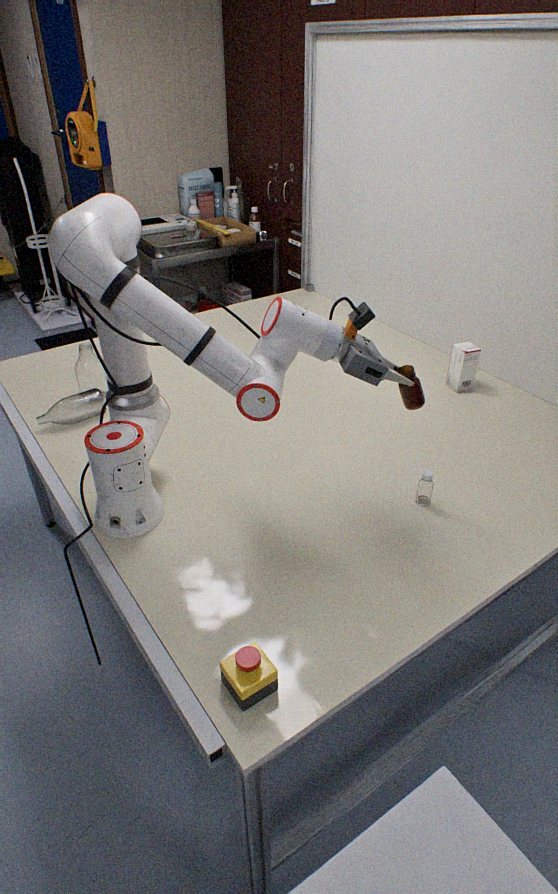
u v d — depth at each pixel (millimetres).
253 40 2461
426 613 1049
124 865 1302
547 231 1523
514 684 1702
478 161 1620
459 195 1710
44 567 2068
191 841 1347
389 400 1693
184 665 953
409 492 1340
